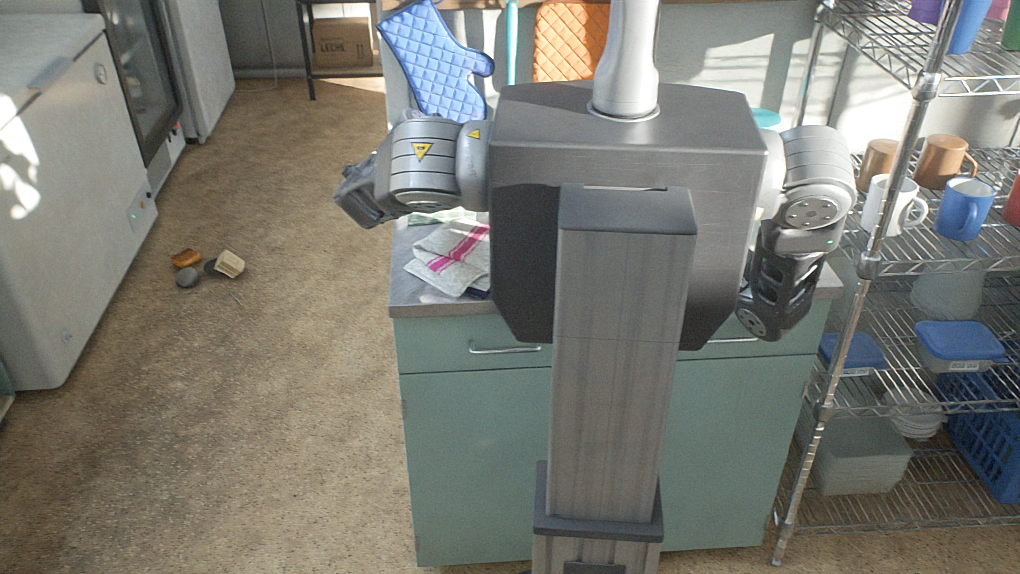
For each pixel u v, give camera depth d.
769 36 1.708
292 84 4.689
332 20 4.471
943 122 1.859
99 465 2.298
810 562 2.038
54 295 2.482
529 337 0.982
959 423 2.130
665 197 0.811
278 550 2.063
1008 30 1.377
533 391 1.615
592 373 0.870
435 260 1.493
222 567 2.023
